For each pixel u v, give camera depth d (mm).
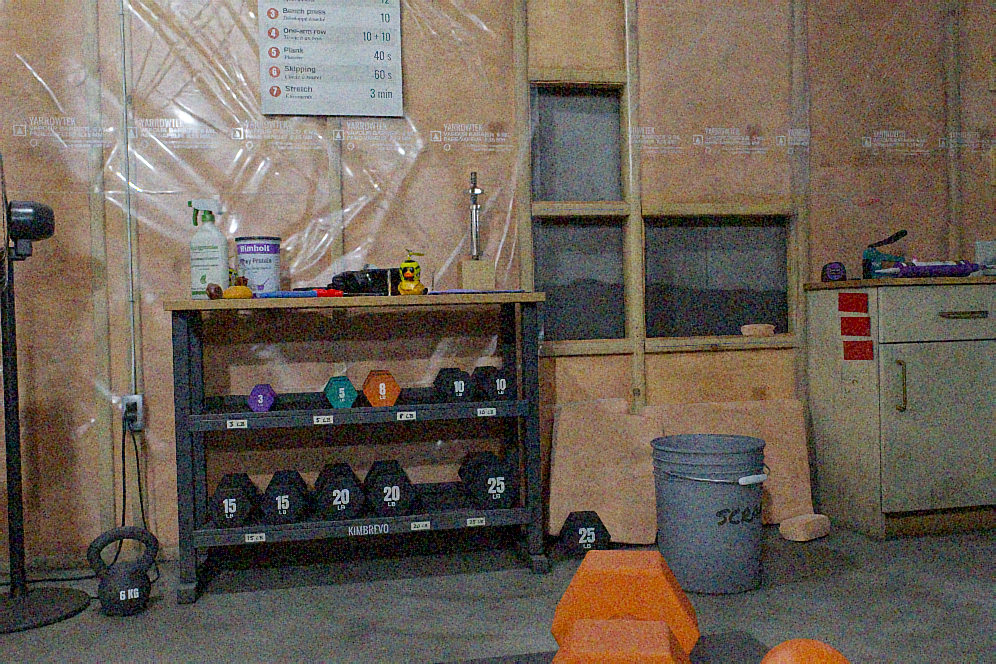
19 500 2288
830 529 2931
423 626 2120
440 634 2065
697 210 3075
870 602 2208
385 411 2438
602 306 3133
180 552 2377
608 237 3138
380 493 2495
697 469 2288
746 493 2299
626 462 2809
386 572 2572
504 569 2572
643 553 681
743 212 3108
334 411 2410
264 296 2375
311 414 2398
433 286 2830
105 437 2712
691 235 3199
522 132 2950
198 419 2342
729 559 2292
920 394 2752
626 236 3074
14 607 2237
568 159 3105
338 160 2834
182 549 2377
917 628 2025
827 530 2840
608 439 2810
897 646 1922
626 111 3037
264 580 2525
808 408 3168
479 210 2761
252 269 2616
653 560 662
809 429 3138
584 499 2769
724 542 2288
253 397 2482
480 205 2746
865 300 2793
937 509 2850
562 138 3100
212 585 2490
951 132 3266
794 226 3178
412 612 2222
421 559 2699
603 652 489
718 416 3007
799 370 3174
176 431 2370
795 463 3039
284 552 2820
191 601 2336
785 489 3019
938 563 2521
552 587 2393
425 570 2582
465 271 2707
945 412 2770
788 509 3011
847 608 2169
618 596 641
